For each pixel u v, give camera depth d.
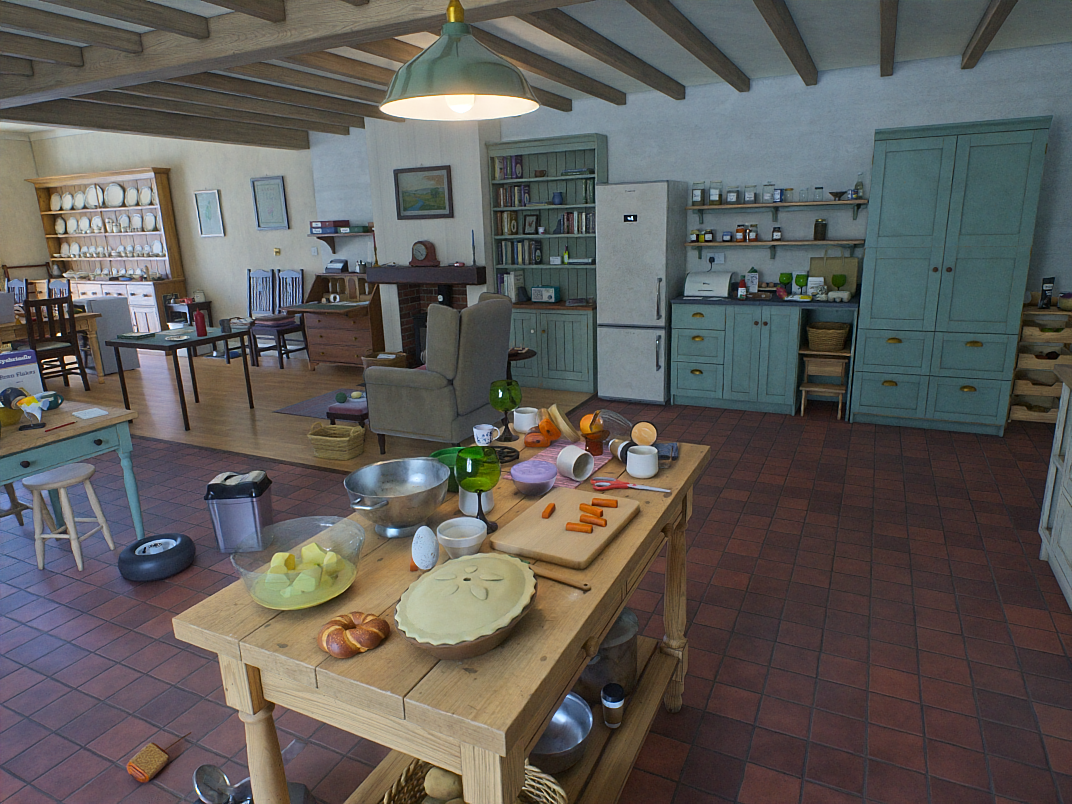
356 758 2.075
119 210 9.192
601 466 1.913
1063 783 1.901
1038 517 3.507
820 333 5.156
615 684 1.869
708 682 2.358
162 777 2.028
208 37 3.414
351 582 1.279
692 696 2.293
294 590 1.237
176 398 6.600
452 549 1.385
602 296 5.734
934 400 4.846
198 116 6.312
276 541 3.526
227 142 6.718
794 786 1.921
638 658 2.144
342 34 3.091
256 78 4.819
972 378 4.715
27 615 2.917
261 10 3.057
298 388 6.840
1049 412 4.750
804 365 5.768
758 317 5.280
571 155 6.217
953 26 4.046
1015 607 2.735
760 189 5.607
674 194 5.488
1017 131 4.275
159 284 8.667
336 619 1.162
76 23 3.335
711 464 4.399
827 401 5.747
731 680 2.365
